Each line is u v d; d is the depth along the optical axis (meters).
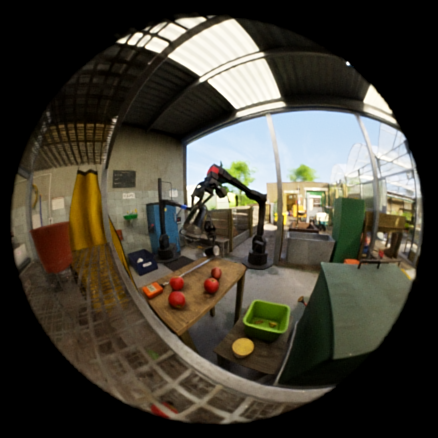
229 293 1.304
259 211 0.694
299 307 0.851
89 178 0.328
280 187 1.680
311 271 1.424
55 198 0.616
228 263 0.745
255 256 0.671
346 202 1.110
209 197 0.433
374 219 0.698
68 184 0.820
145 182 2.152
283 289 1.219
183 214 3.094
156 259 0.773
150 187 2.265
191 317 0.326
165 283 0.499
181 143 2.737
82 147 0.866
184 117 1.891
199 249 2.844
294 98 0.986
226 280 0.562
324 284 0.269
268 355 0.258
